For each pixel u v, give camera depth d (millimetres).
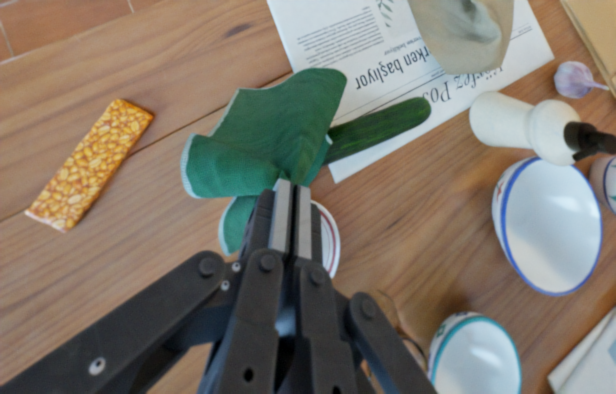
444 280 385
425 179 407
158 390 297
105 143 318
